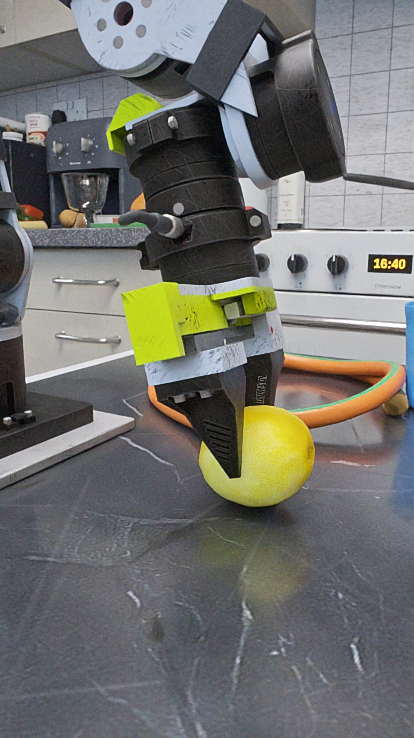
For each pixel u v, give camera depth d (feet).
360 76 4.546
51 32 4.730
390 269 2.850
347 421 1.598
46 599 0.782
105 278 3.874
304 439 0.998
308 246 3.042
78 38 4.824
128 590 0.806
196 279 0.968
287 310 3.153
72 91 5.977
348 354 3.030
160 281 3.657
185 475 1.216
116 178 5.311
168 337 0.766
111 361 2.399
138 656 0.674
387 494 1.126
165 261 1.002
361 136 4.636
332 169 0.925
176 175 0.957
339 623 0.737
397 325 2.687
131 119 1.003
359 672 0.649
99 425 1.451
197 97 0.943
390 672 0.649
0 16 4.971
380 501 1.095
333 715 0.588
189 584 0.822
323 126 0.860
